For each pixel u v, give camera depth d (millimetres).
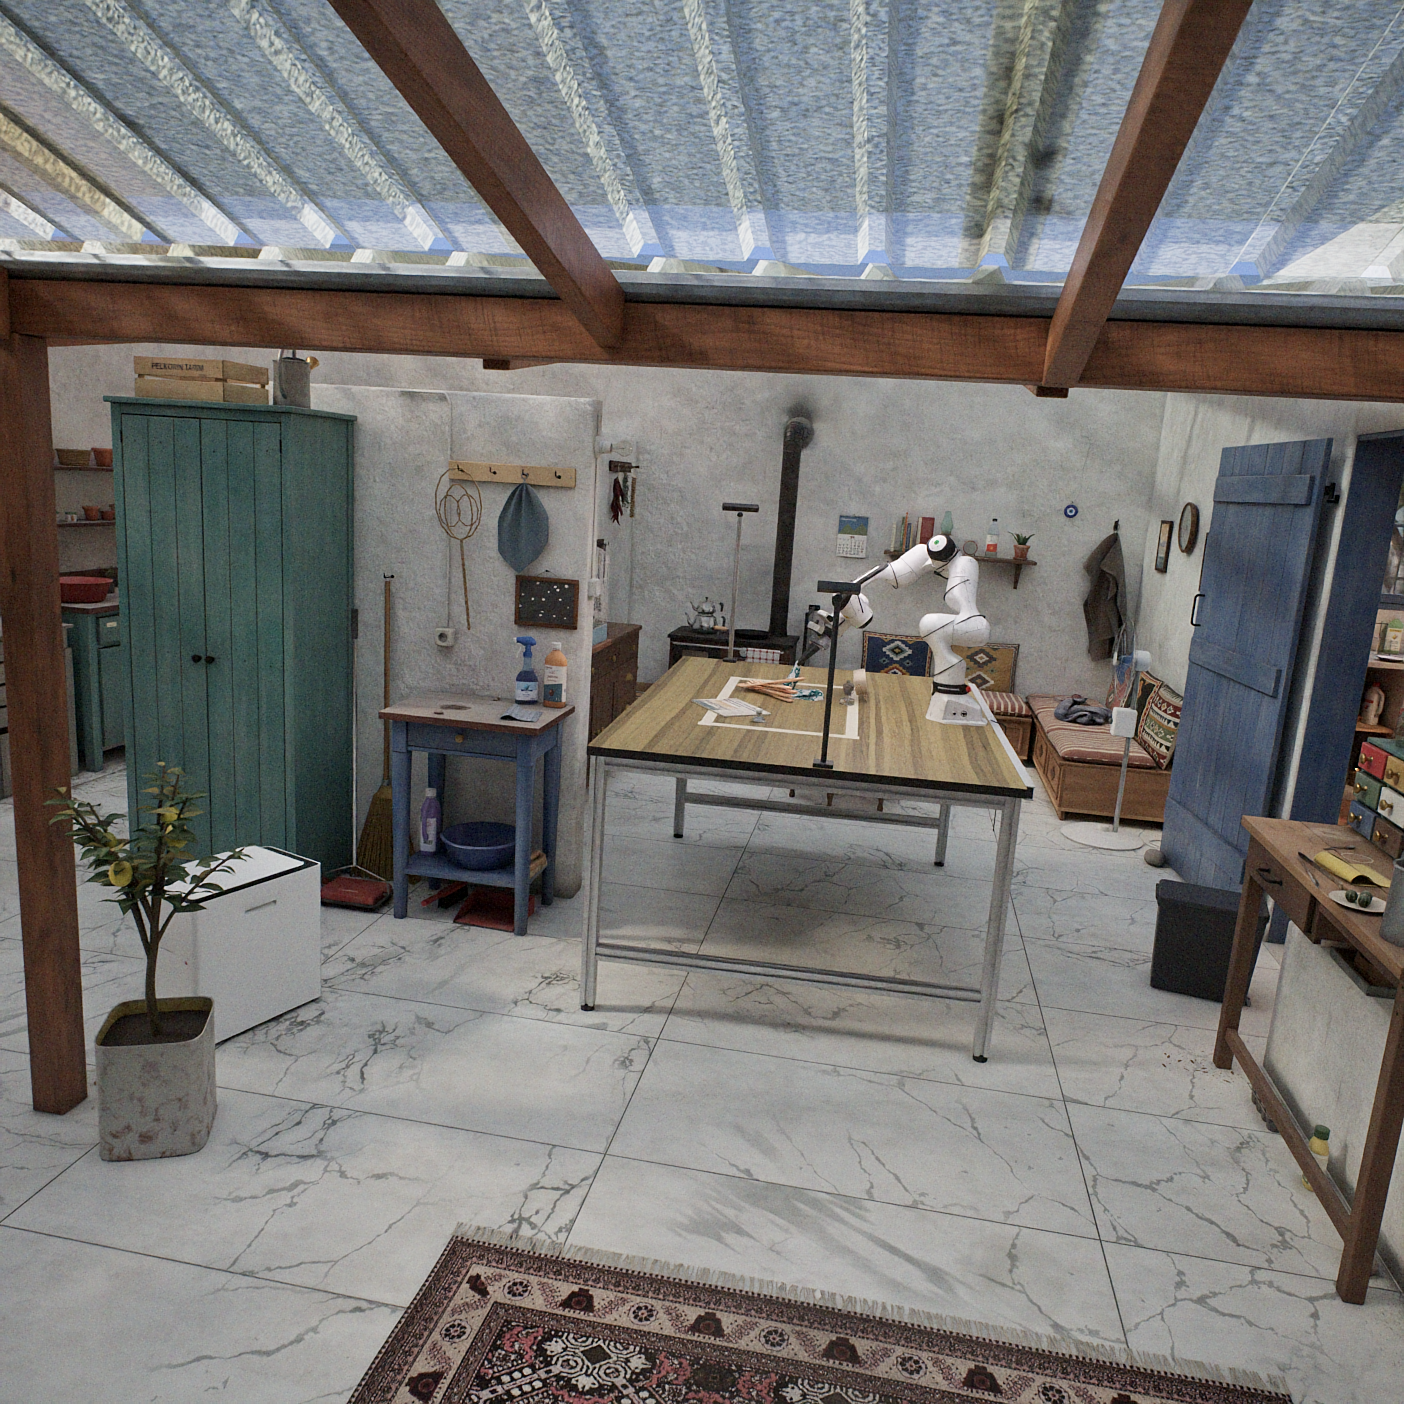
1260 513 4495
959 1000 3260
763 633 7283
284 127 1777
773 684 4210
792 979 3325
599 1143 2767
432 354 2240
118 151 1913
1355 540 4031
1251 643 4483
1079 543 7244
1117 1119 3031
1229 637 4706
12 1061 2959
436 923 4028
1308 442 4124
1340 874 2719
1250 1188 2759
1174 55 1137
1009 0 1325
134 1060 2534
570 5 1467
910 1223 2541
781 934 4133
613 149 1793
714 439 7558
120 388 6368
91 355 6120
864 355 2051
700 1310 2222
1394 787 2912
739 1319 2205
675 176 1855
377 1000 3425
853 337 2049
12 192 2109
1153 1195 2705
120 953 3627
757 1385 2046
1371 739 3116
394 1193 2527
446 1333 2120
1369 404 3848
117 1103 2546
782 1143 2818
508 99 1633
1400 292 2207
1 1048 3018
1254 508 4556
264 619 3870
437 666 4262
